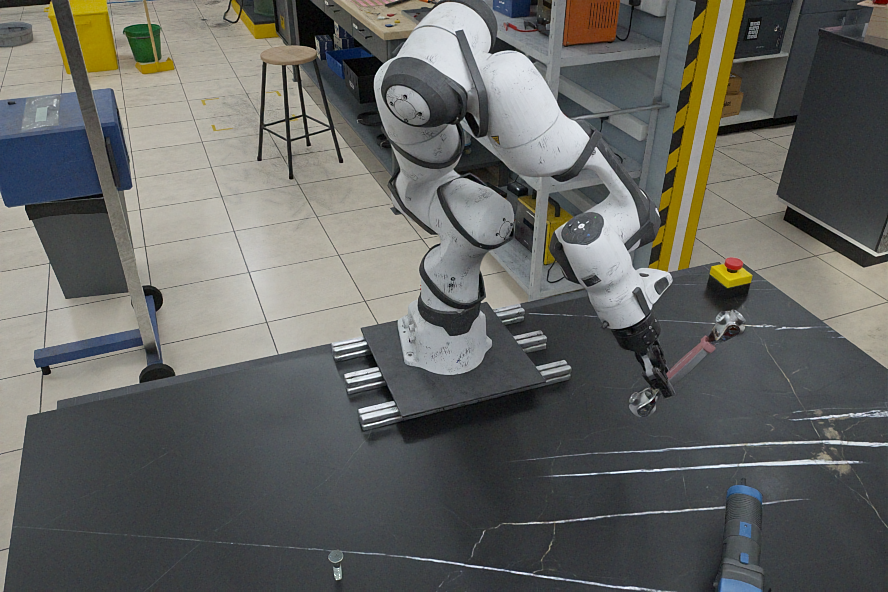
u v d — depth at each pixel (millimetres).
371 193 3964
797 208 3613
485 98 1010
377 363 1494
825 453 1342
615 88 2929
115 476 1287
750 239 3568
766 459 1330
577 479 1288
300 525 1202
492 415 1422
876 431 1390
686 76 2529
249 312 3033
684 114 2578
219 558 1149
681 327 1665
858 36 3166
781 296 1772
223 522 1206
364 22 3475
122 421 1402
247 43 6423
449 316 1402
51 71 5733
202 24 6968
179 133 4668
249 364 1551
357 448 1347
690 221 2845
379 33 3299
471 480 1285
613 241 1121
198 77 5621
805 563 1147
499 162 3857
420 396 1411
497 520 1213
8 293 3139
